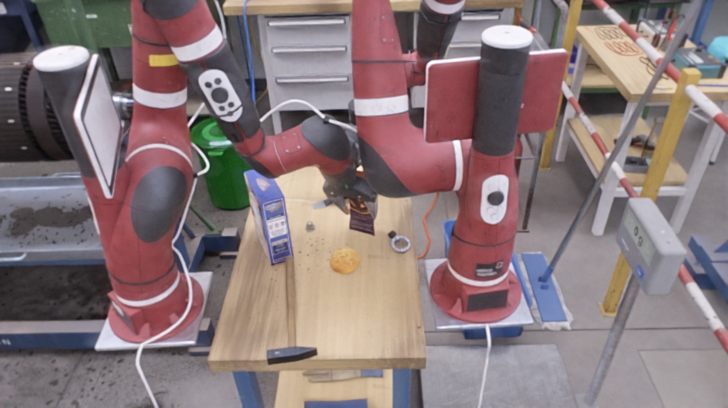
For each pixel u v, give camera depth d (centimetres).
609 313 222.3
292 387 172.8
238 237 254.2
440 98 97.6
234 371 122.0
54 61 86.5
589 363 204.4
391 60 102.6
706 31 367.9
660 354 206.6
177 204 105.9
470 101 98.8
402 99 105.8
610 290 217.3
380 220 149.8
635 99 214.5
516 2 284.0
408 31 349.6
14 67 168.8
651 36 248.2
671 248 130.3
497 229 109.4
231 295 129.3
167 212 104.2
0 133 168.8
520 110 97.7
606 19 363.4
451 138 103.2
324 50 300.4
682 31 165.4
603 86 333.2
